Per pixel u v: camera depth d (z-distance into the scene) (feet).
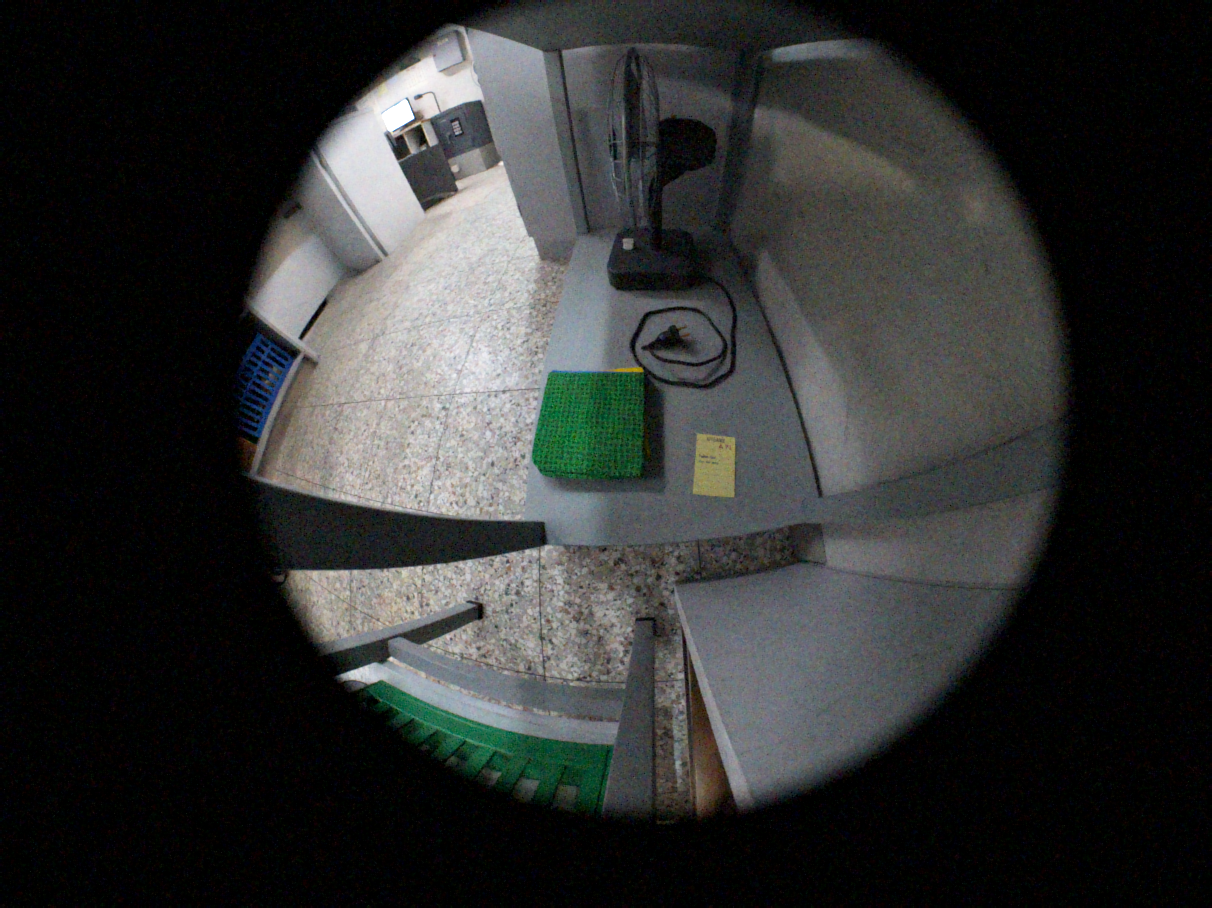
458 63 2.798
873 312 0.748
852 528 0.864
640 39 0.698
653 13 0.379
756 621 0.607
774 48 0.593
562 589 1.183
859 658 0.280
